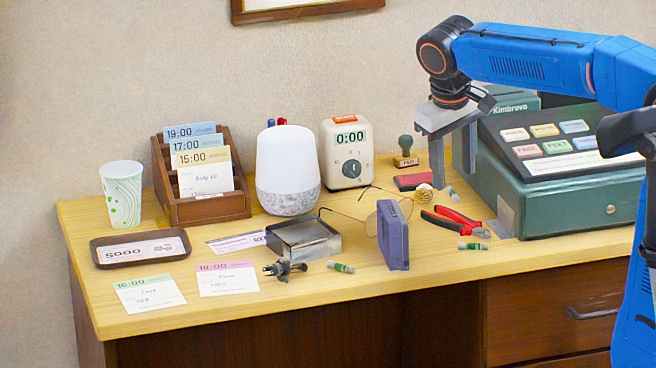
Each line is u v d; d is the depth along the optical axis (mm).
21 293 3337
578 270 3035
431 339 3353
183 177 3143
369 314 3529
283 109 3337
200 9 3215
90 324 3043
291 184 3125
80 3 3149
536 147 3095
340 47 3319
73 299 3329
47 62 3175
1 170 3231
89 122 3241
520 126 3175
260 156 3135
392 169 3354
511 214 3045
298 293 2892
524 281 3013
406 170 3347
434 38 2826
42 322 3373
